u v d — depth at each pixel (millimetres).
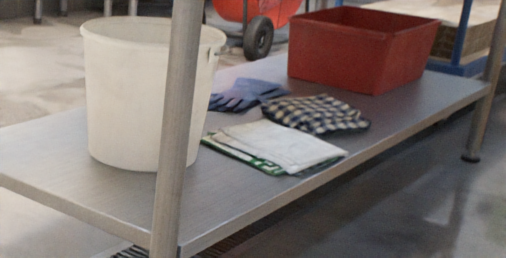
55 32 3901
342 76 2094
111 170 1447
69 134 1630
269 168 1484
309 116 1737
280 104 1808
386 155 2394
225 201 1337
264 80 2157
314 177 1477
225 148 1574
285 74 2236
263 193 1380
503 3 2213
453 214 1982
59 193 1332
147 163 1439
